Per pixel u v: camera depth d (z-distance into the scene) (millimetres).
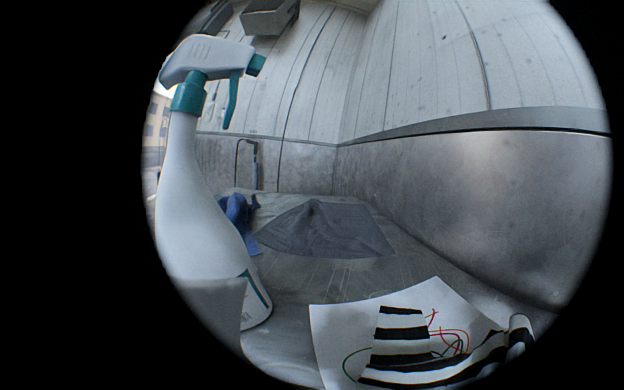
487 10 95
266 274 110
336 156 1455
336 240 260
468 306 88
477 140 205
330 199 531
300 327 55
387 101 530
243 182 998
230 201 162
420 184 334
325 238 258
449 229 238
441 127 284
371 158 617
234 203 168
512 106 135
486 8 93
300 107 1244
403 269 194
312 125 1335
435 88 300
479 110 198
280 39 918
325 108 1377
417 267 198
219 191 815
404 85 427
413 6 355
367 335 65
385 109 539
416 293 135
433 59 298
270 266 129
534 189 102
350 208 467
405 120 413
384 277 172
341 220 362
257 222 227
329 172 1479
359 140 789
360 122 817
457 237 216
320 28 1125
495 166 171
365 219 395
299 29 995
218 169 806
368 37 1014
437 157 293
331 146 1464
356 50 1427
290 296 94
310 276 144
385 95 551
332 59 1310
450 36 227
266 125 1087
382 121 554
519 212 120
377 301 121
